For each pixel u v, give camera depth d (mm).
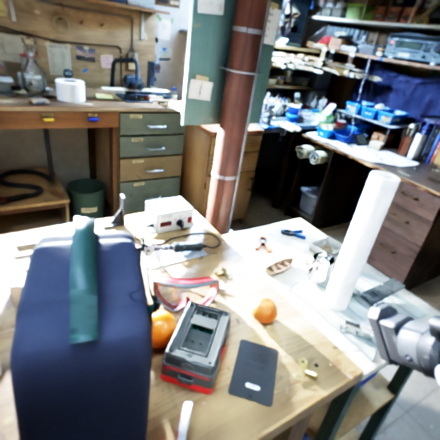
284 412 653
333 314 933
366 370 790
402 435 1508
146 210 1150
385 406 1162
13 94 1984
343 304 938
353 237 854
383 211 806
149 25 2576
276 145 3897
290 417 647
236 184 1293
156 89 2395
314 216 2872
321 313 928
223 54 1081
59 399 355
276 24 1130
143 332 365
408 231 2209
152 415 614
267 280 988
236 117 1110
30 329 339
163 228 1112
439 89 2621
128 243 466
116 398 381
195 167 2539
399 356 637
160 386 663
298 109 2815
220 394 666
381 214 809
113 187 2390
